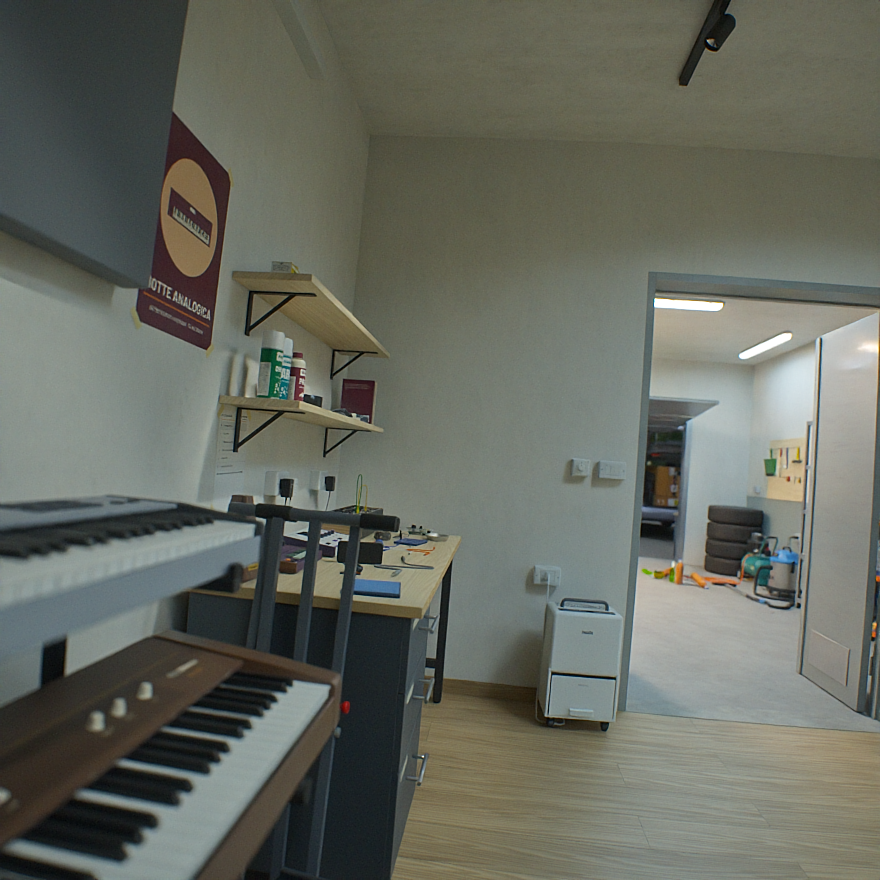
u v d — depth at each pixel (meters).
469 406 3.058
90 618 0.557
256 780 0.673
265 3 1.792
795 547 6.755
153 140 1.182
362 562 1.948
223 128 1.619
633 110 2.759
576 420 3.000
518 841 1.798
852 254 2.901
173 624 1.568
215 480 1.753
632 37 2.276
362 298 3.147
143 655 0.931
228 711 0.837
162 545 0.703
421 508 3.055
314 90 2.294
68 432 1.127
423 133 3.134
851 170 2.922
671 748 2.515
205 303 1.612
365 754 1.453
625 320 3.001
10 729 0.650
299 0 2.054
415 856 1.689
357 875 1.438
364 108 2.940
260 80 1.816
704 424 8.372
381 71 2.634
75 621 0.536
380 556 1.960
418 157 3.158
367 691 1.461
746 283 2.949
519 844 1.782
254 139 1.817
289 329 2.259
